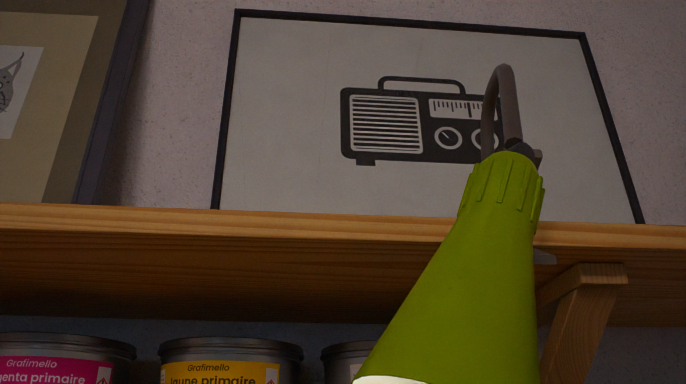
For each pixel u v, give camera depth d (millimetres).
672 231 452
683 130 859
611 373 708
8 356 510
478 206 303
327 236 423
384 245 435
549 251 450
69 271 498
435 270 279
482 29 871
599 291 480
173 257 461
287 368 556
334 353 565
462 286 263
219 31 845
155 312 643
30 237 419
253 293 566
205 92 804
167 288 549
